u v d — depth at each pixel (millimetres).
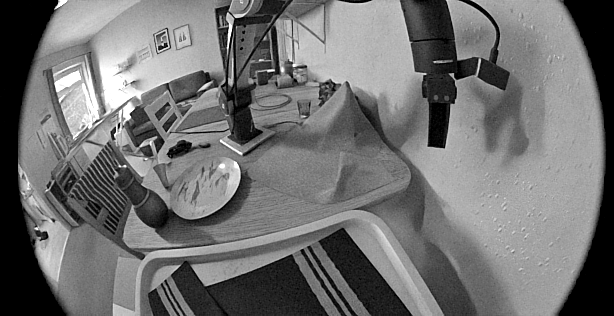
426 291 144
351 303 164
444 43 111
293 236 238
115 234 278
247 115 447
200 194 326
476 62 100
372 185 348
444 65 120
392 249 210
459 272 240
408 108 381
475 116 206
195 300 147
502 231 150
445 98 106
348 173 372
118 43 1089
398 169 384
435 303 125
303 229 248
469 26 146
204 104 848
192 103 1890
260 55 2385
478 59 96
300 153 444
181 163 425
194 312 130
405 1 108
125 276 474
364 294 172
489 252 170
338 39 610
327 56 760
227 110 400
